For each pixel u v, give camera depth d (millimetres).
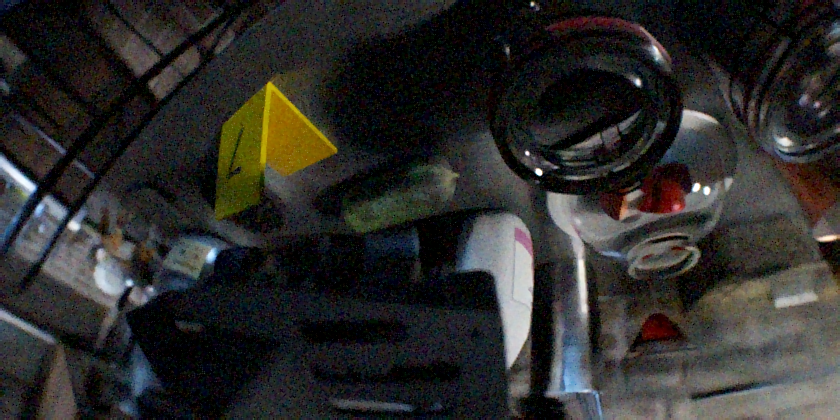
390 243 111
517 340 271
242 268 122
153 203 514
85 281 1324
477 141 272
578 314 361
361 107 263
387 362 74
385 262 106
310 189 383
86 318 1278
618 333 458
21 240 942
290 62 234
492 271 287
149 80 597
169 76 1348
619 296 486
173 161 390
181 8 1015
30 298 981
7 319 741
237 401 56
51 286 1115
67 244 1250
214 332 83
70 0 917
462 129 264
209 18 1059
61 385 645
